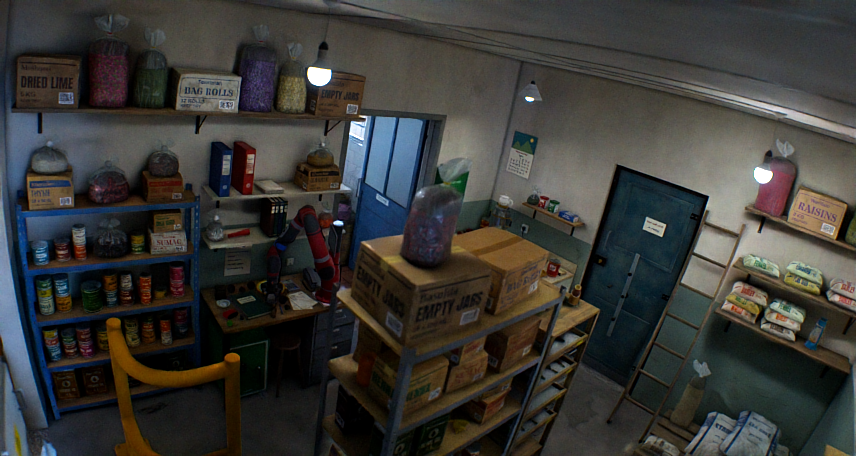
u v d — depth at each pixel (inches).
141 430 100.00
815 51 24.15
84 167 93.35
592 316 106.78
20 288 87.94
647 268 154.87
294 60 123.01
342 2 73.54
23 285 88.37
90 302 94.15
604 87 161.91
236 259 128.91
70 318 90.63
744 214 126.66
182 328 116.41
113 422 98.95
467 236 85.68
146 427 101.56
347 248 219.10
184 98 95.85
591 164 167.18
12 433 34.83
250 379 123.64
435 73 158.99
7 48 74.13
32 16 75.93
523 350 87.86
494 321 74.11
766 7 19.10
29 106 73.32
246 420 115.24
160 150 105.41
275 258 118.10
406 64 149.41
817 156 109.52
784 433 112.06
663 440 121.11
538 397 108.47
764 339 120.37
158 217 102.27
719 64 45.09
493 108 185.37
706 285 135.61
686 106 139.85
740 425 109.30
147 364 117.26
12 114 78.66
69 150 89.87
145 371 73.08
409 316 61.55
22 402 82.86
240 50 111.84
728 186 130.43
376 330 65.57
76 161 91.66
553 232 180.11
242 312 116.14
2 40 68.26
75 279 97.73
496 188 200.79
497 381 80.91
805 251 112.25
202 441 103.48
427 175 174.30
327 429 78.70
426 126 174.91
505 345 81.81
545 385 99.15
